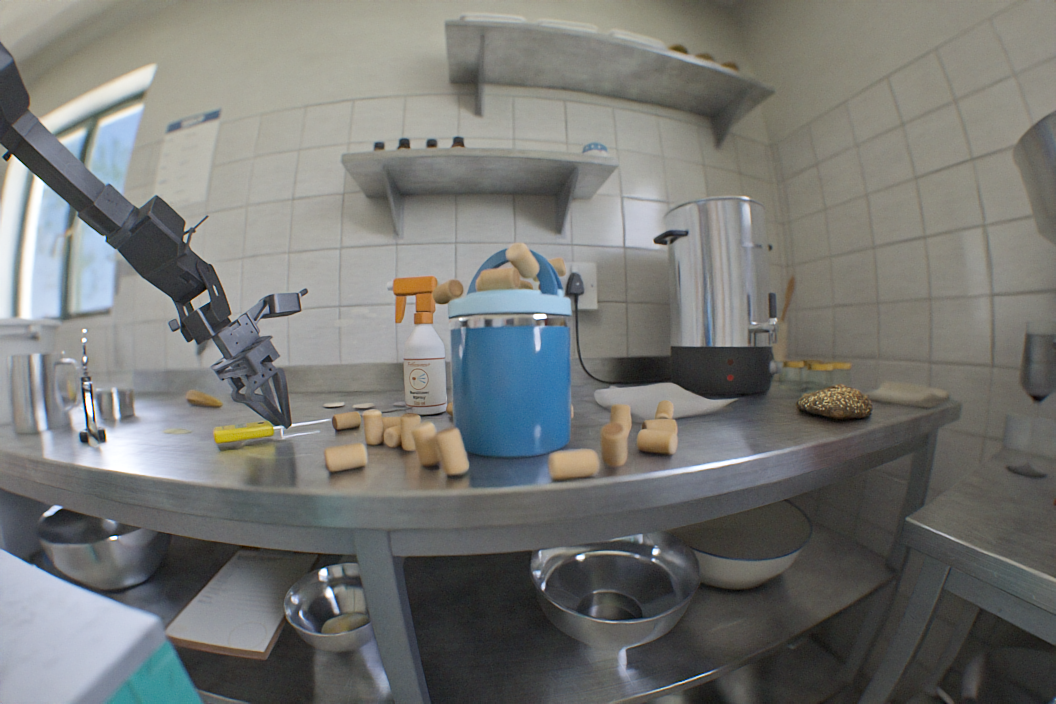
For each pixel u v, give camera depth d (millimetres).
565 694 356
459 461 280
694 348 648
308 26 729
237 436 331
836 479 364
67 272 724
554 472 266
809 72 709
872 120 564
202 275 286
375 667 387
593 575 558
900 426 333
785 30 731
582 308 848
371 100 783
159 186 694
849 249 734
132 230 201
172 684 100
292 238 782
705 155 923
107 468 208
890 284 619
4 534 265
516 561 690
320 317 806
